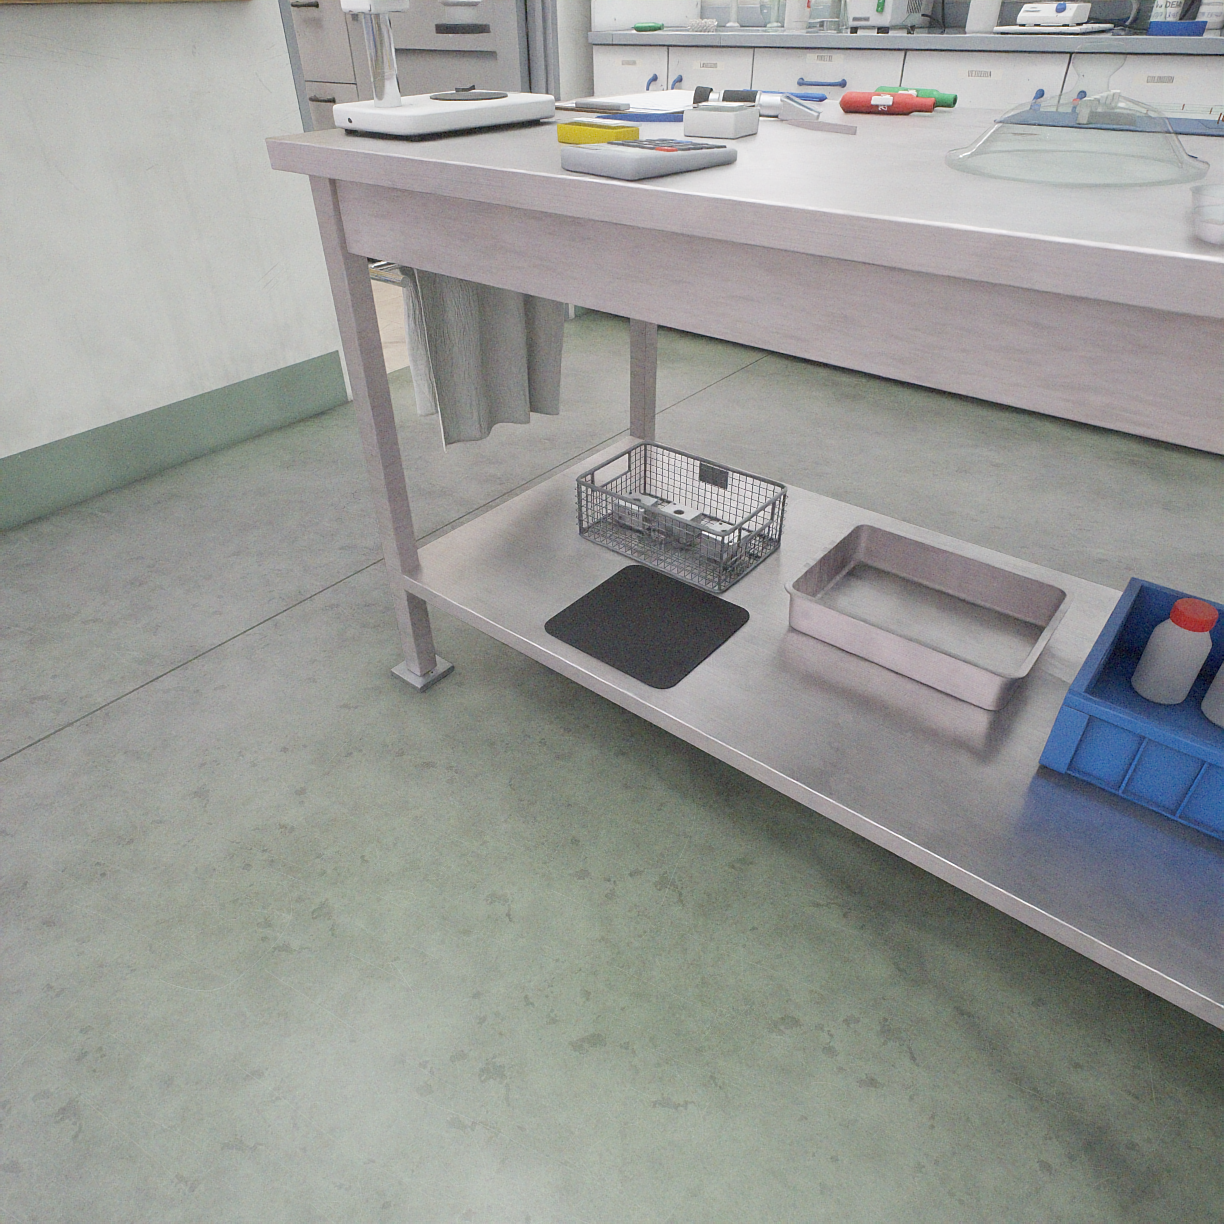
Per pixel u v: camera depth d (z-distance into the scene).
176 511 2.020
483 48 2.793
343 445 2.310
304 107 2.141
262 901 1.136
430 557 1.404
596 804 1.265
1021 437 2.293
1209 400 0.566
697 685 1.133
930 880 1.148
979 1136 0.890
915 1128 0.897
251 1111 0.920
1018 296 0.610
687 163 0.765
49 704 1.464
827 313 0.709
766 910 1.114
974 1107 0.913
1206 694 1.048
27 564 1.835
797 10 2.515
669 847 1.199
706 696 1.115
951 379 0.668
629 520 1.450
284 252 2.238
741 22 2.938
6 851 1.209
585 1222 0.832
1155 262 0.517
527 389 1.552
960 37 2.050
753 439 2.306
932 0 2.502
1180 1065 0.946
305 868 1.178
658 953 1.066
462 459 2.229
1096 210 0.610
